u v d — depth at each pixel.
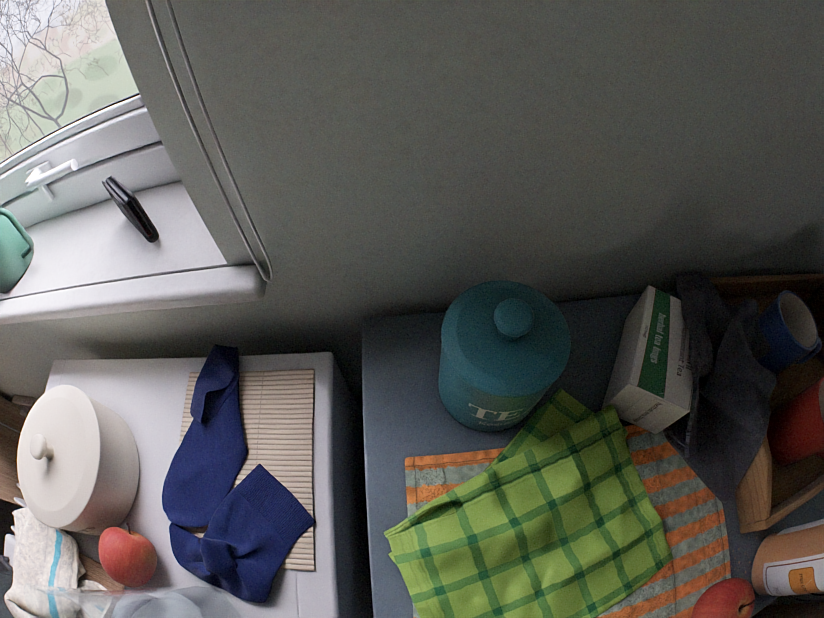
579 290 0.443
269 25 0.180
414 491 0.314
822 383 0.242
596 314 0.413
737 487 0.272
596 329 0.402
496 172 0.292
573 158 0.281
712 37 0.173
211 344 0.492
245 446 0.353
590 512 0.287
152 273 0.356
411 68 0.216
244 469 0.345
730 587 0.181
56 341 0.465
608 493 0.296
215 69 0.197
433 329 0.412
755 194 0.305
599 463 0.306
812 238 0.370
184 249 0.373
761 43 0.162
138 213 0.356
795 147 0.241
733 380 0.292
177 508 0.314
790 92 0.190
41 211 0.424
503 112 0.246
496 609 0.246
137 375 0.407
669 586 0.233
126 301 0.340
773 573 0.181
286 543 0.302
